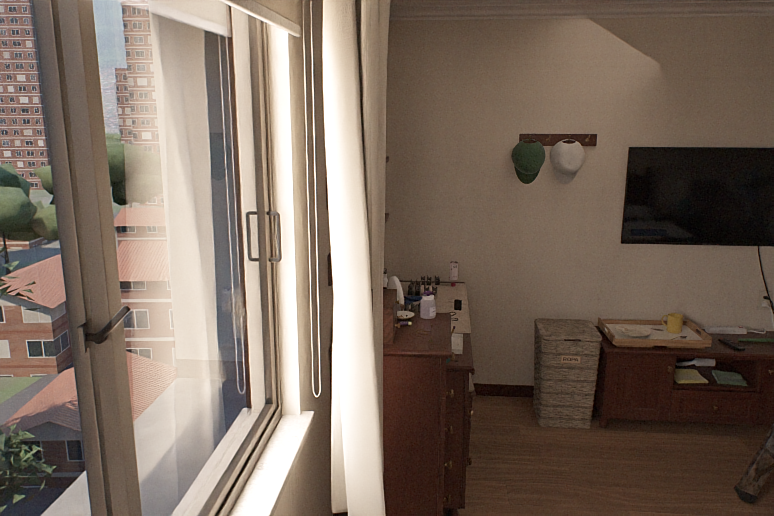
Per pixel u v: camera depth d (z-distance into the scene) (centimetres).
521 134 370.9
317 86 191.3
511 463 332.0
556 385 362.5
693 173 362.5
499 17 358.6
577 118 367.5
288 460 154.4
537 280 390.9
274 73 156.8
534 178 376.8
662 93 360.2
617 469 326.5
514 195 380.7
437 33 364.3
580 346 355.3
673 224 369.8
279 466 151.8
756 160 357.7
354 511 161.0
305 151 176.8
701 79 356.6
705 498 302.4
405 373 219.6
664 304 386.9
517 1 342.6
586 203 377.8
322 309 207.0
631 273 384.5
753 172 359.3
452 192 383.8
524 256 388.4
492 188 381.0
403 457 226.8
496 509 294.1
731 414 356.2
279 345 172.9
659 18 351.7
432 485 228.2
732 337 371.0
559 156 362.5
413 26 364.7
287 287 169.0
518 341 400.8
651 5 346.5
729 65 353.6
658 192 366.6
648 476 320.4
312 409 194.2
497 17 358.7
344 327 149.5
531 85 365.8
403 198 387.4
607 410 361.7
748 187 361.3
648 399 358.1
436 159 380.3
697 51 353.6
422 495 229.5
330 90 136.9
